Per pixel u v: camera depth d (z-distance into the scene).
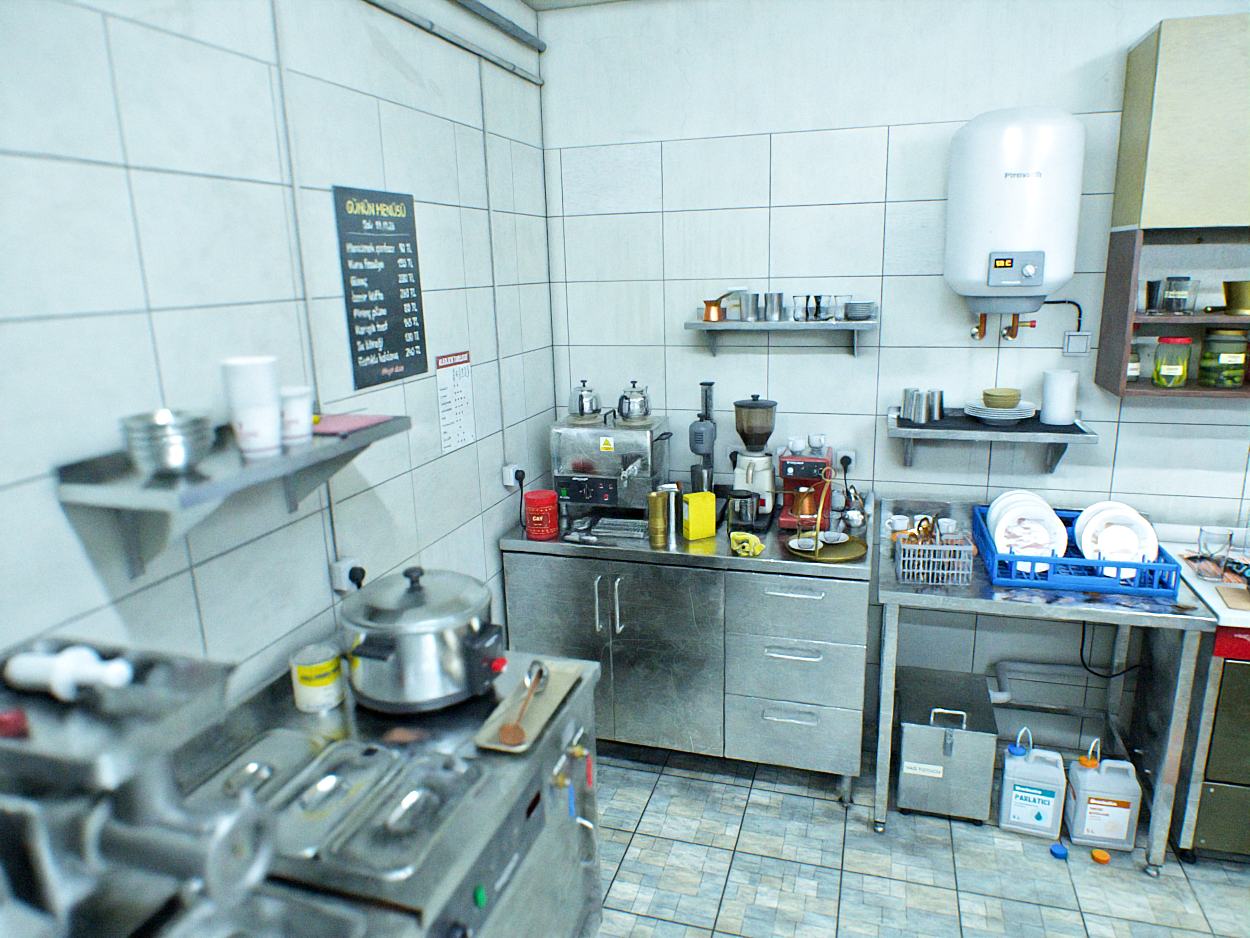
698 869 2.500
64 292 1.313
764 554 2.628
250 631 1.750
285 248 1.798
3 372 1.225
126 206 1.414
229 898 1.005
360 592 1.770
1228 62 2.163
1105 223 2.621
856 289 2.894
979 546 2.706
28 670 1.125
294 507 1.859
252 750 1.611
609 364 3.232
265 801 1.445
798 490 2.900
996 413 2.629
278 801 1.449
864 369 2.952
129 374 1.436
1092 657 2.955
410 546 2.344
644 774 2.979
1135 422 2.734
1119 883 2.386
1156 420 2.712
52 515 1.311
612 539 2.811
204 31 1.553
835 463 3.063
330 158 1.928
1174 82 2.210
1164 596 2.308
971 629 3.060
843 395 2.995
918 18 2.638
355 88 2.004
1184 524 2.762
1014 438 2.605
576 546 2.766
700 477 2.941
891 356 2.913
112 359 1.403
